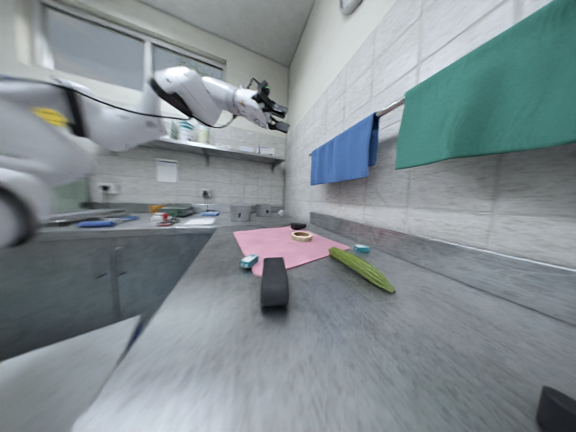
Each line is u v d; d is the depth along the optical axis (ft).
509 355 0.467
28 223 0.546
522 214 0.752
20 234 0.528
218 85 1.212
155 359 0.422
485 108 0.725
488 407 0.342
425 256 1.114
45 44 2.816
